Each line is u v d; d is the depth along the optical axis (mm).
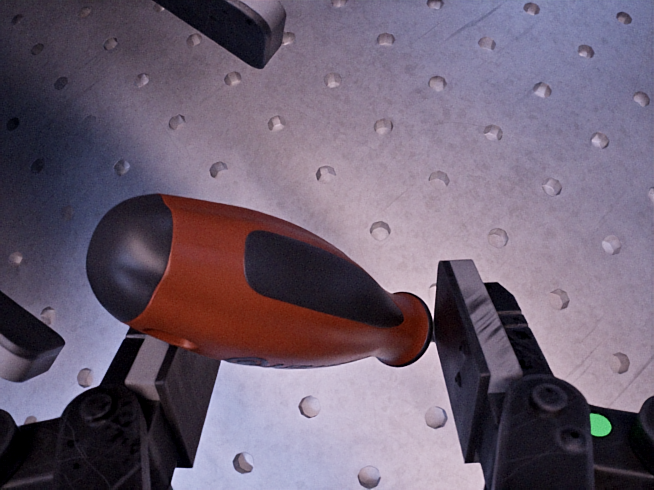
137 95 351
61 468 60
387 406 276
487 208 303
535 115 318
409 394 277
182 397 83
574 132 312
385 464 267
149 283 64
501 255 294
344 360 94
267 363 82
